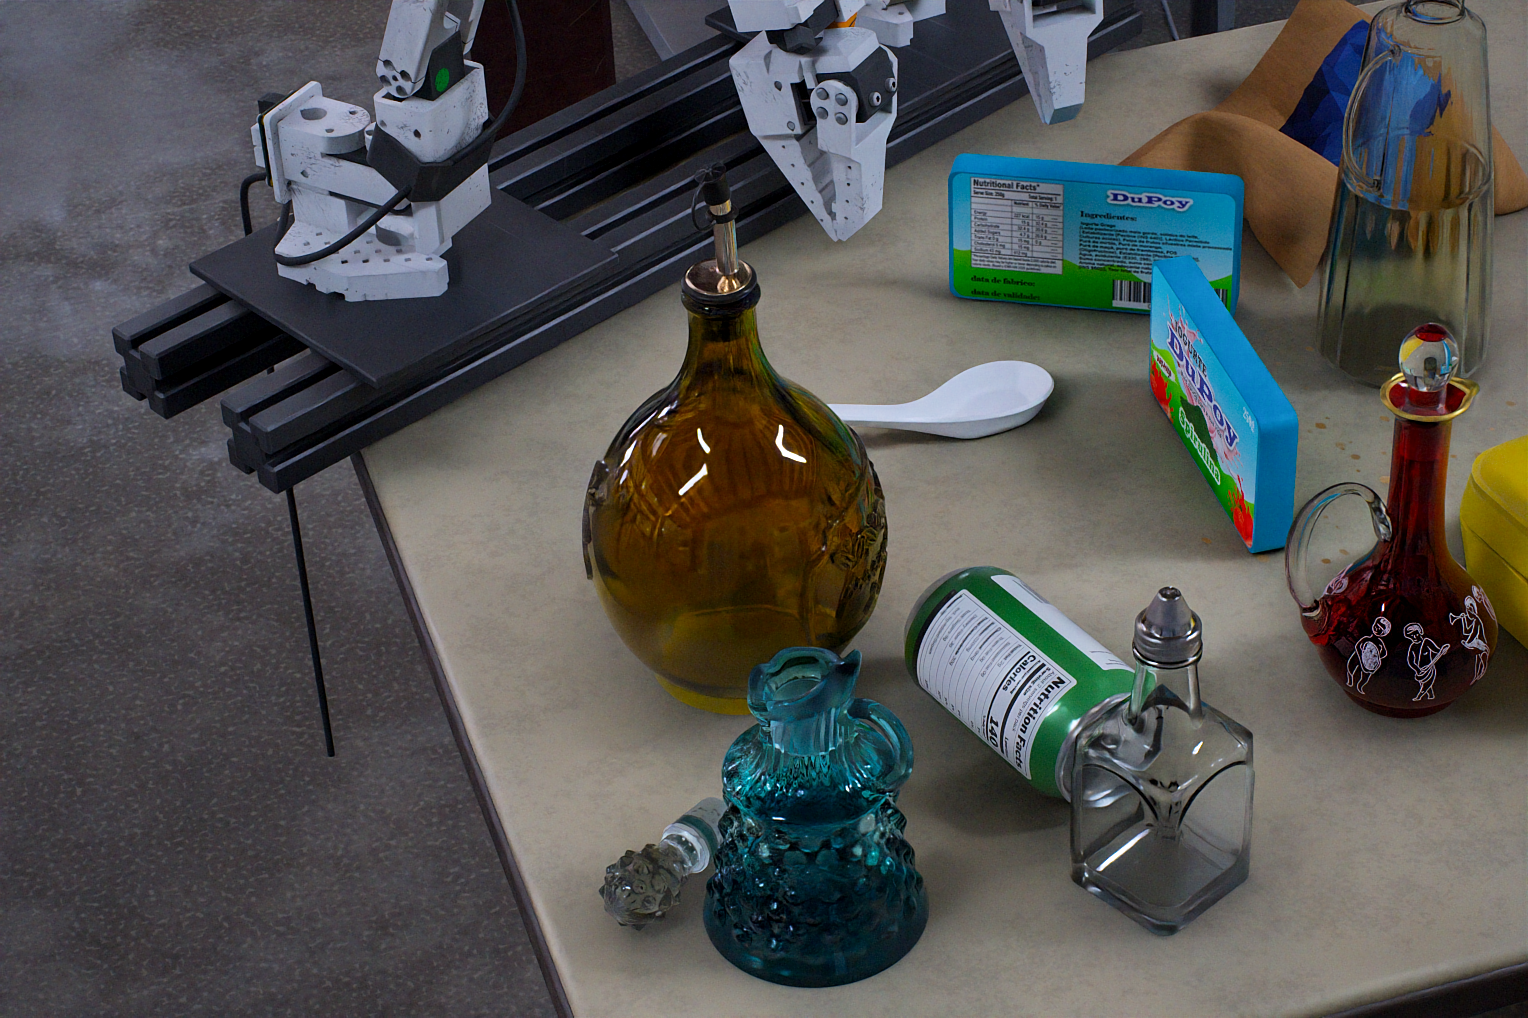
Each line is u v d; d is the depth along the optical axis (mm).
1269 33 1968
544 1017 2380
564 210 1828
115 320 3155
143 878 2519
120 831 2563
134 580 2822
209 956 2447
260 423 1614
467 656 1525
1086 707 1385
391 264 1686
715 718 1482
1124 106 1906
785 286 1767
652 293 1763
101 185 3360
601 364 1715
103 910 2492
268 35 3604
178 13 3655
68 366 3094
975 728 1426
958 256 1734
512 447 1658
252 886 2506
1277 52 1874
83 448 2985
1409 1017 1339
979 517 1594
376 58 3551
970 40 1880
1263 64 1880
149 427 3007
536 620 1545
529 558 1583
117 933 2471
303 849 2537
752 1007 1335
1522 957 1344
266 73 3535
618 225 1759
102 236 3280
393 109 1624
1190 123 1794
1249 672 1491
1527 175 1825
